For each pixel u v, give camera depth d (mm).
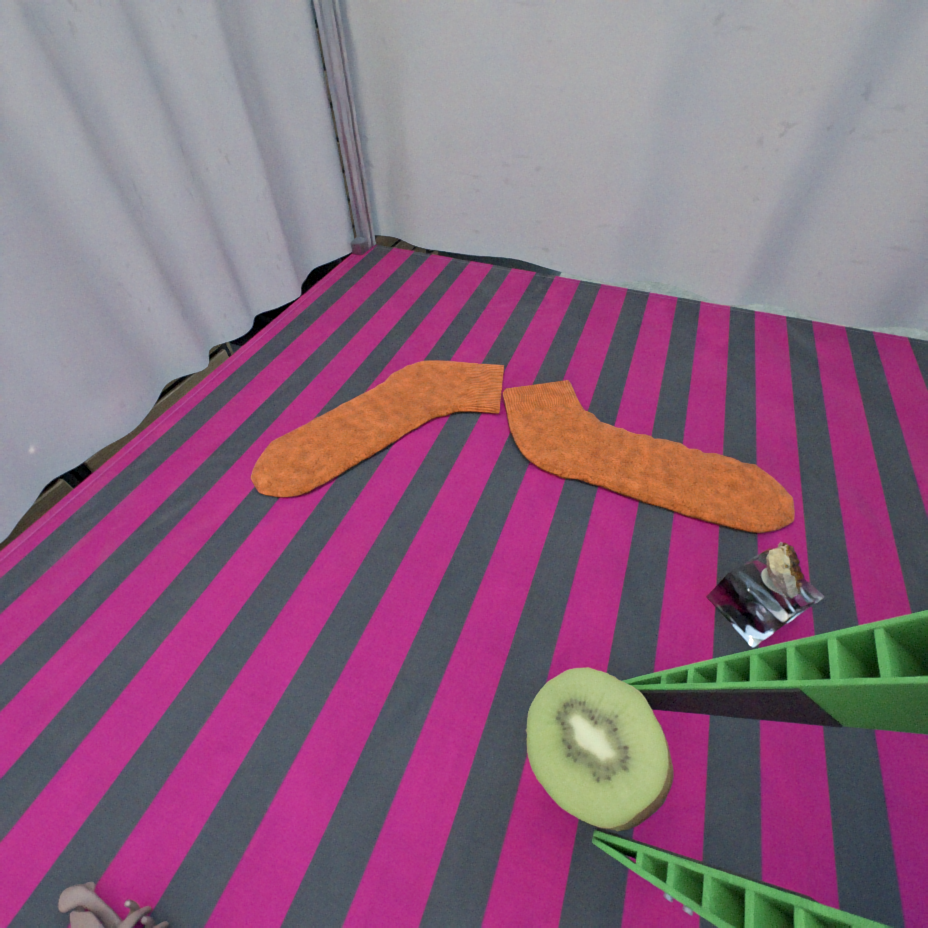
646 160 502
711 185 510
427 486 394
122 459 421
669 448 407
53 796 257
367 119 602
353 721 278
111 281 410
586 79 478
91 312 390
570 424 429
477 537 360
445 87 530
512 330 543
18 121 322
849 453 409
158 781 261
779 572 264
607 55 457
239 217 500
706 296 579
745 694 159
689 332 533
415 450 421
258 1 457
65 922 224
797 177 461
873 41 384
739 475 383
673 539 356
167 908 227
